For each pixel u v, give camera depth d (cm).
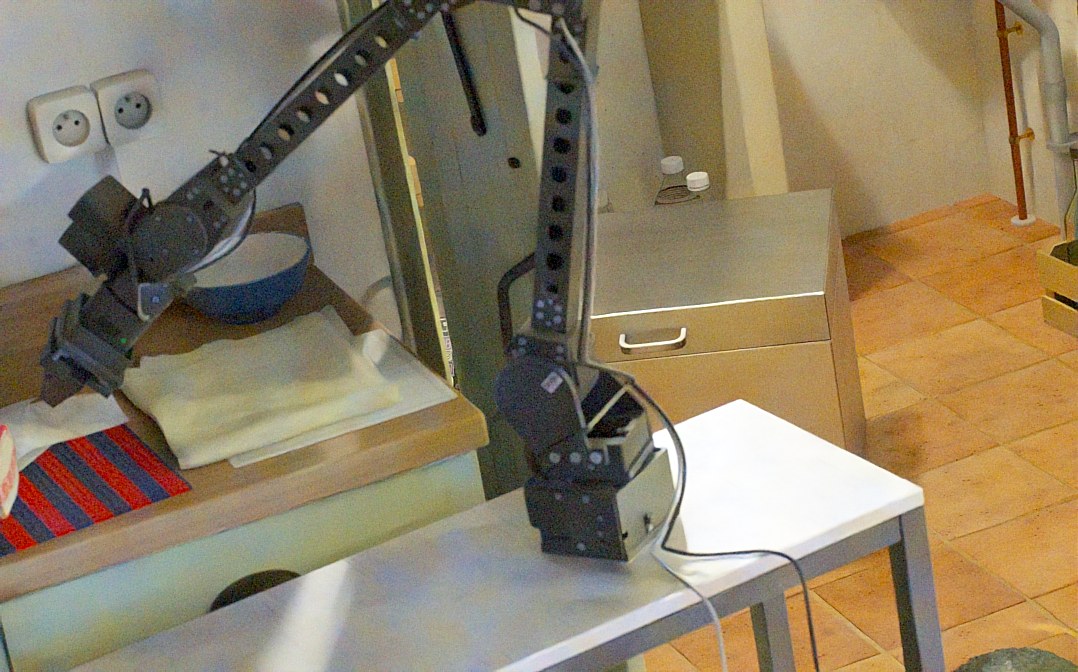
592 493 257.3
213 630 259.6
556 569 259.5
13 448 278.9
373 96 321.9
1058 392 469.2
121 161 314.7
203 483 274.2
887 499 261.4
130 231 265.5
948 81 543.1
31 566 265.9
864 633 409.1
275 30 316.8
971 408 469.0
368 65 251.5
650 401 261.5
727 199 503.0
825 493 264.5
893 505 261.2
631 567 257.5
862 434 457.2
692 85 502.4
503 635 250.0
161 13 311.4
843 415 424.9
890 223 547.2
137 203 267.5
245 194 261.2
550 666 247.4
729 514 263.8
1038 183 534.9
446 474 280.3
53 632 269.9
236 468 276.1
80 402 293.2
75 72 309.8
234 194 261.4
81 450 285.1
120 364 269.1
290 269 305.4
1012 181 544.0
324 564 278.3
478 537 267.8
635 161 523.7
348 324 304.7
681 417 425.5
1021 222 535.0
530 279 294.5
